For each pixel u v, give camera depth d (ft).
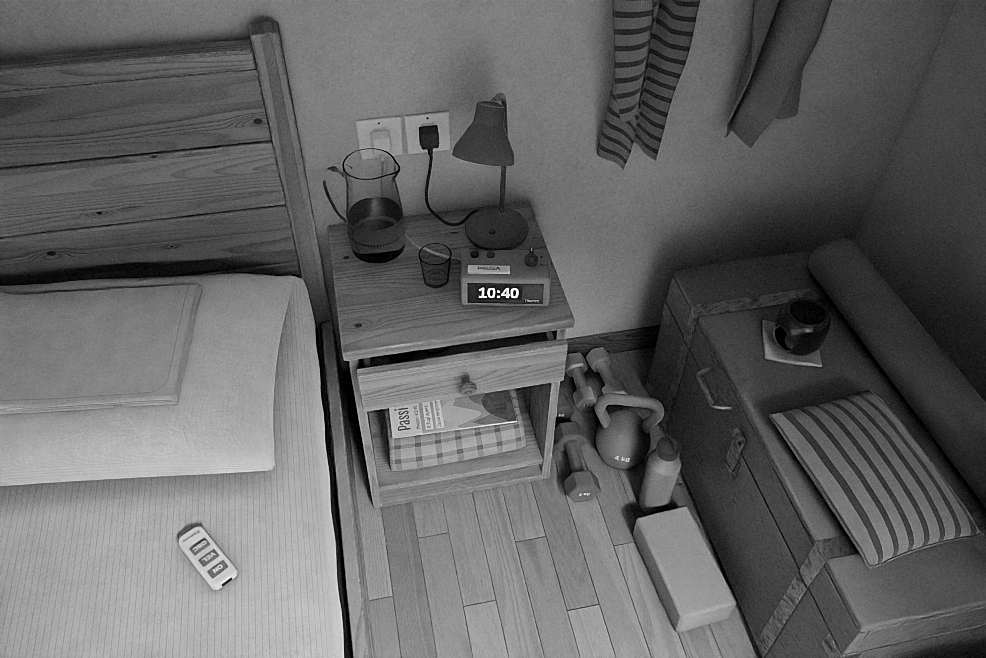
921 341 4.920
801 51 4.830
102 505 4.143
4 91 4.284
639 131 5.410
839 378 5.139
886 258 6.337
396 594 5.594
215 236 5.203
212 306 4.554
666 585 5.421
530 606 5.550
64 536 4.030
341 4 4.477
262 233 5.261
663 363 6.269
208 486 4.211
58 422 4.037
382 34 4.646
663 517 5.743
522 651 5.345
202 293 4.619
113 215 4.942
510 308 4.957
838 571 4.261
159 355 4.265
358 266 5.187
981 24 5.114
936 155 5.653
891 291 5.226
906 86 5.696
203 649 3.653
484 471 6.022
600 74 5.124
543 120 5.279
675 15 4.685
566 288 6.440
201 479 4.238
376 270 5.165
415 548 5.826
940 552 4.344
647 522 5.715
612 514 6.034
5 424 4.021
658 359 6.364
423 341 4.769
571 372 6.822
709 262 6.565
